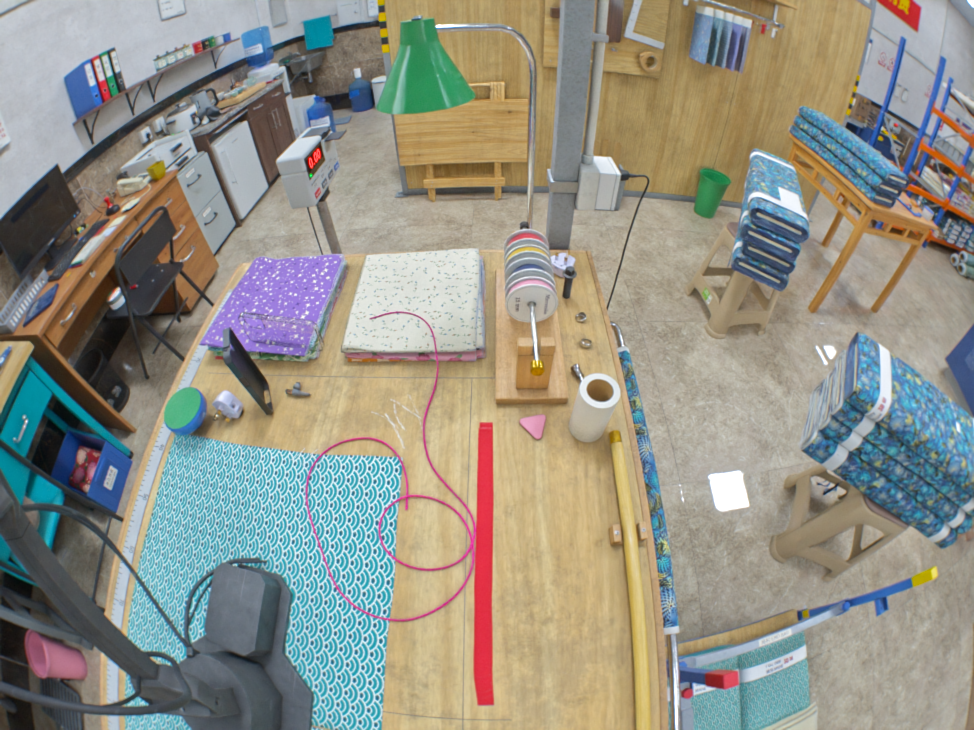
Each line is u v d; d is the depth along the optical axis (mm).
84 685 517
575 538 472
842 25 1295
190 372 644
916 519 603
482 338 660
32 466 606
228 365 480
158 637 325
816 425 821
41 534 600
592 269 814
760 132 2070
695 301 1894
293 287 736
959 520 483
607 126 2185
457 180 2389
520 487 521
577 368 633
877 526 720
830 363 1609
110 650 157
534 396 596
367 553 457
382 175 2821
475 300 715
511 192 2579
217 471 519
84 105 1077
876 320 1813
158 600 364
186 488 493
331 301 749
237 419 584
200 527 455
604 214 2408
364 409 603
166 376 1606
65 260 1075
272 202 2669
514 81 1988
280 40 3155
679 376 1596
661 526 542
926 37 2034
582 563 449
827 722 557
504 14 1673
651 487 589
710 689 636
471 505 505
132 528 430
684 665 584
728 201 2526
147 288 1370
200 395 552
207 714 194
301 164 946
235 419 583
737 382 1564
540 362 517
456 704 332
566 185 745
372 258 801
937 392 606
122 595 350
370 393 622
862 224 1359
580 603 415
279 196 2724
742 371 1602
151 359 1678
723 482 1275
